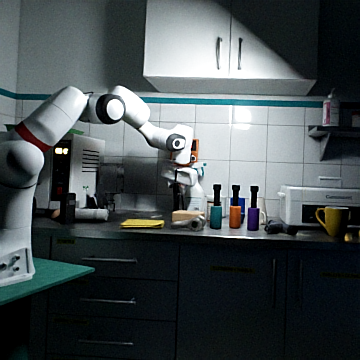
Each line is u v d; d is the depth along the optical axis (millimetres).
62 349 1202
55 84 1845
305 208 1345
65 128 1028
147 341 1185
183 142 1493
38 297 1212
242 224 1429
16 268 895
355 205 1343
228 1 1486
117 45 1831
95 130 1817
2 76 1753
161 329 1184
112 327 1194
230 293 1174
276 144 1760
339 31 1766
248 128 1771
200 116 1787
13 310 905
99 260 1158
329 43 1767
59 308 1206
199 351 1174
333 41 1766
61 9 1854
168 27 1498
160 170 1791
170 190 1785
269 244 1131
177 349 1179
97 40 1838
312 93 1765
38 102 1839
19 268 903
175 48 1494
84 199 1546
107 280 1199
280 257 1167
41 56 1854
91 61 1837
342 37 1764
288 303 1162
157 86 1675
